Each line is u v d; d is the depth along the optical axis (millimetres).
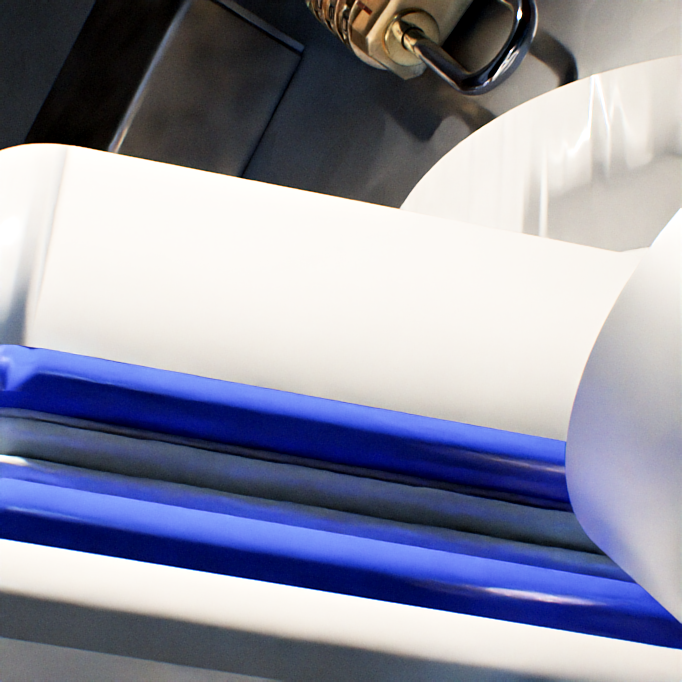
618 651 171
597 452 152
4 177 186
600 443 151
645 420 146
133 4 384
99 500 167
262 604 166
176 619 163
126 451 173
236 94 375
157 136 369
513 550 176
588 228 229
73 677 165
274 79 378
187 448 174
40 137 393
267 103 378
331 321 183
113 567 164
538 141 242
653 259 147
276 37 378
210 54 370
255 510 172
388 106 346
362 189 341
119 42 381
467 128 321
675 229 146
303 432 176
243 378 178
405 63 332
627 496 150
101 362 175
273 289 184
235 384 177
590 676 169
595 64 300
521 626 170
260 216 188
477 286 190
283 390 178
